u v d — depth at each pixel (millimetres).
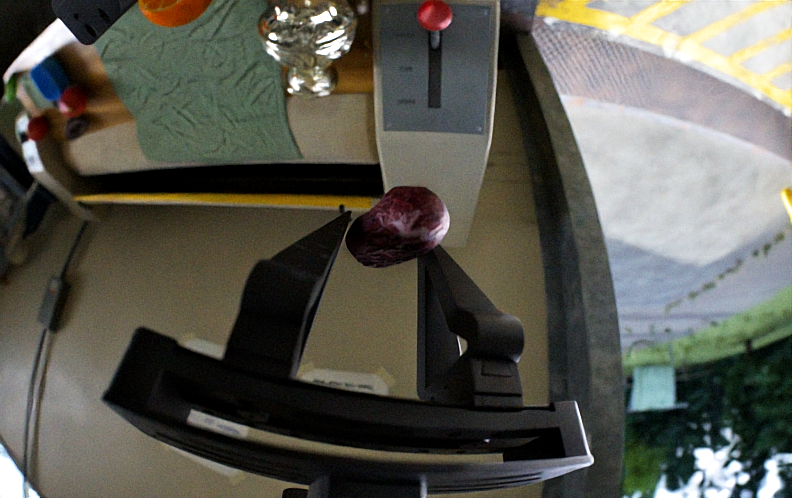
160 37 354
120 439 527
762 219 1620
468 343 97
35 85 340
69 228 932
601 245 596
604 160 1620
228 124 497
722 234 1969
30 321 713
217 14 332
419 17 253
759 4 461
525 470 62
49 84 376
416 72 353
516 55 1077
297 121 481
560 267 681
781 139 936
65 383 596
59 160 602
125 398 52
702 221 1888
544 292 664
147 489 464
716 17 661
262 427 85
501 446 96
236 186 655
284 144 513
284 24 269
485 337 94
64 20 92
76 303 744
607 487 356
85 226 894
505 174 840
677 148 1374
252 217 842
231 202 569
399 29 327
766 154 1093
